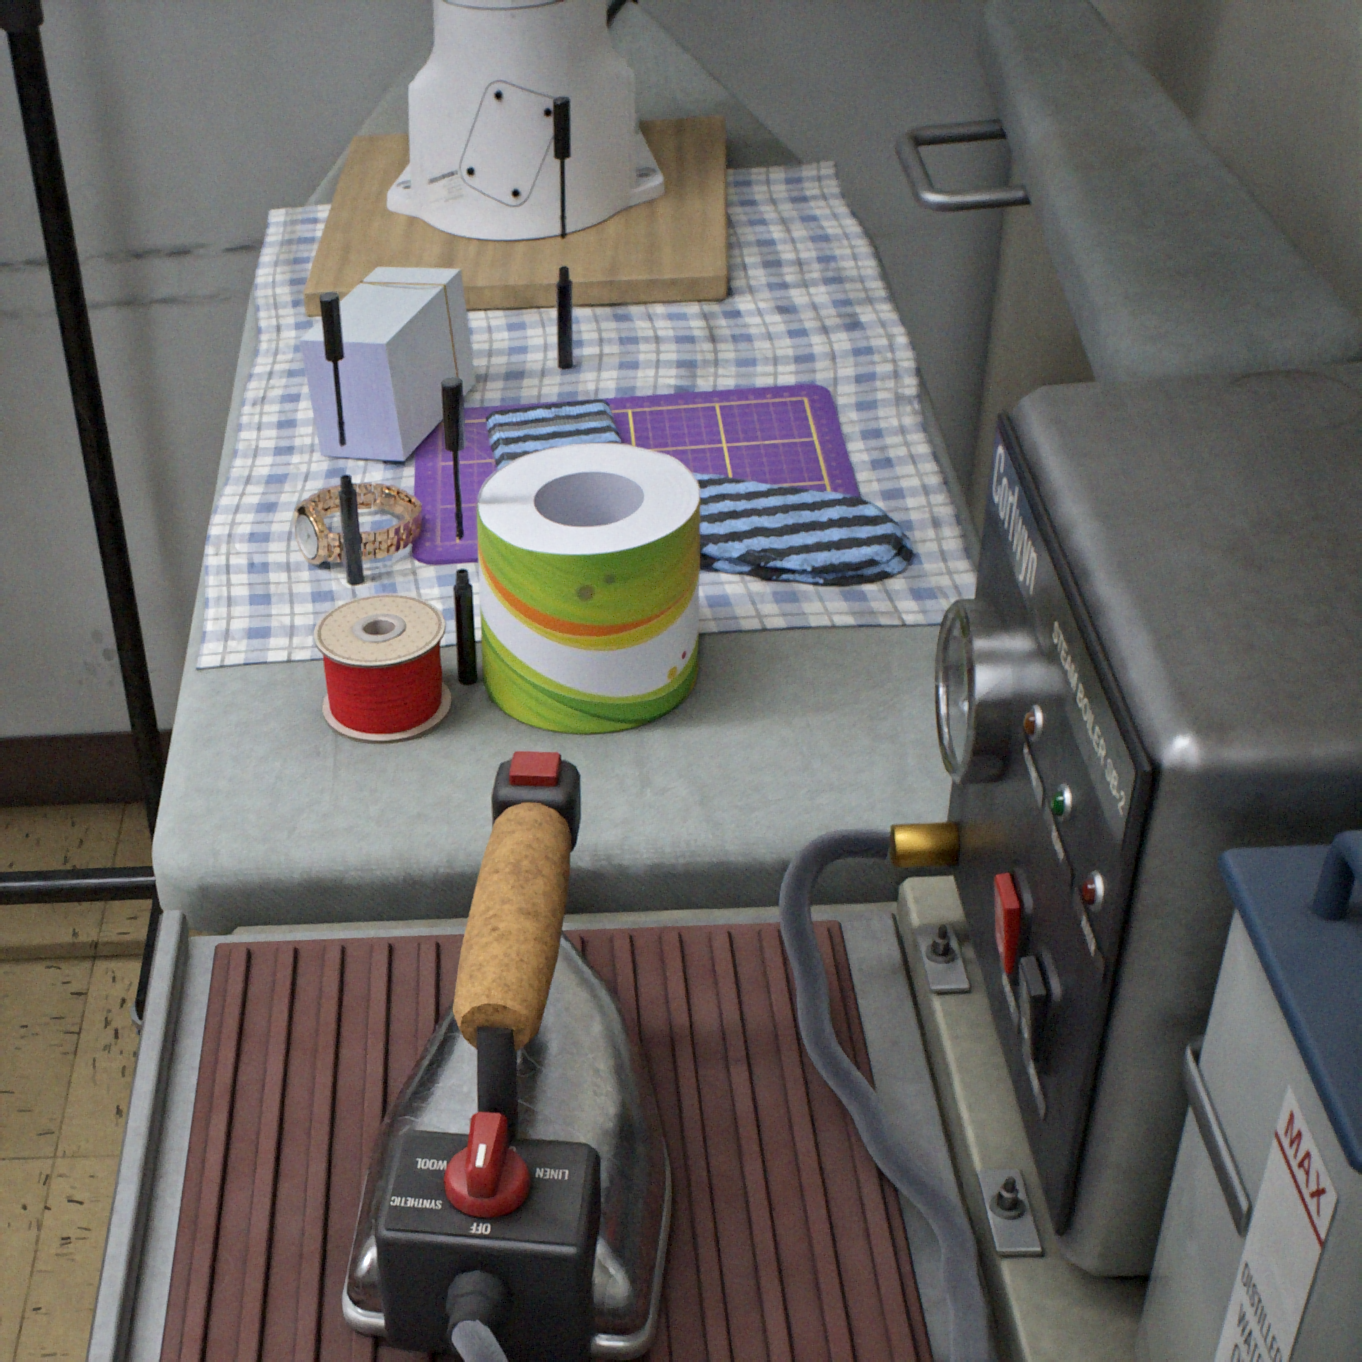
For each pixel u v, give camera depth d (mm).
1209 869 623
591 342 1347
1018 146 1213
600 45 1392
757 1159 830
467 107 1402
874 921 942
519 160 1406
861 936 936
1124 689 637
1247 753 600
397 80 1751
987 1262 783
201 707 1083
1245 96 1389
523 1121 787
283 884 990
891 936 934
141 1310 817
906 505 1156
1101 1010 667
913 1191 798
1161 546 676
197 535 2339
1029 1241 768
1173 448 720
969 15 1947
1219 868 604
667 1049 887
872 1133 818
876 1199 809
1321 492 689
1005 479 763
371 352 1211
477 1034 728
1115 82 1205
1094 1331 741
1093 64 1229
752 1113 849
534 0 1349
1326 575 654
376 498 1226
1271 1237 585
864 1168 821
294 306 1434
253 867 989
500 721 1046
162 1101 896
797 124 2017
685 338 1337
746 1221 813
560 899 769
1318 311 975
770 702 1034
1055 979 714
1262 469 704
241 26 1994
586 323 1368
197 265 2143
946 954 884
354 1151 862
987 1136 814
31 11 1676
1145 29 1597
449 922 994
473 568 1156
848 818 961
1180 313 989
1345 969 562
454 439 987
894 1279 779
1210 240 1042
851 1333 768
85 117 2057
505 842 783
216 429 2256
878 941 932
